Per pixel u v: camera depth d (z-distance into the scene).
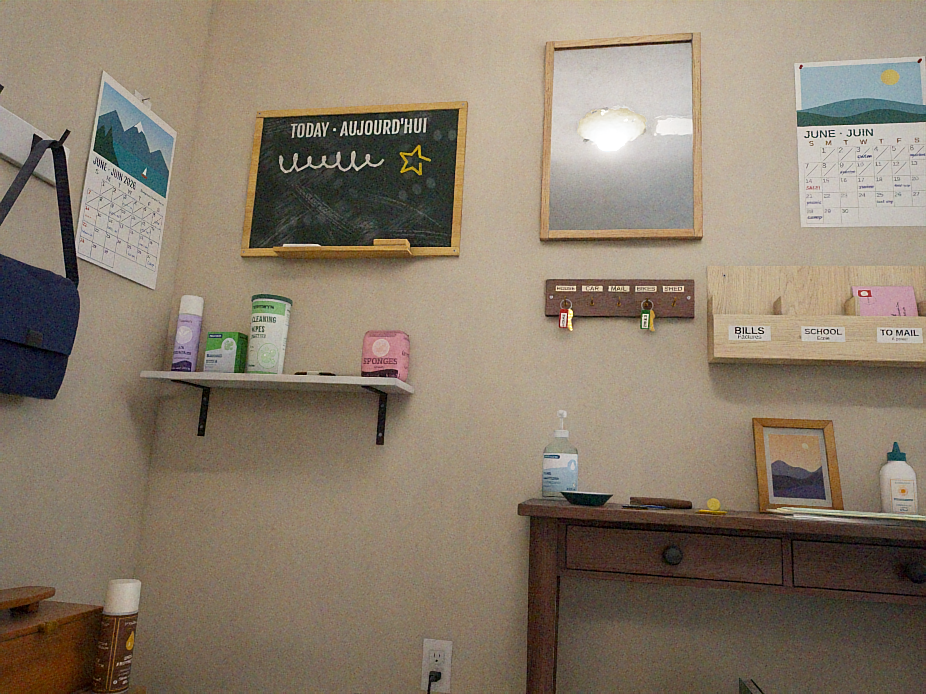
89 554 1.602
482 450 1.670
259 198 1.901
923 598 1.173
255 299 1.721
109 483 1.665
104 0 1.615
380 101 1.903
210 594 1.723
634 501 1.503
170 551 1.763
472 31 1.894
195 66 1.990
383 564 1.661
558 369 1.675
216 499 1.768
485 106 1.844
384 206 1.828
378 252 1.763
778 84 1.712
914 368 1.534
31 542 1.433
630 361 1.648
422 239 1.791
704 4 1.788
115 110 1.650
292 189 1.888
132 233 1.720
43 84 1.440
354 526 1.691
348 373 1.769
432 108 1.853
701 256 1.665
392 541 1.667
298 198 1.879
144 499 1.799
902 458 1.421
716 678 1.487
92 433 1.604
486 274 1.754
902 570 1.185
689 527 1.261
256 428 1.785
